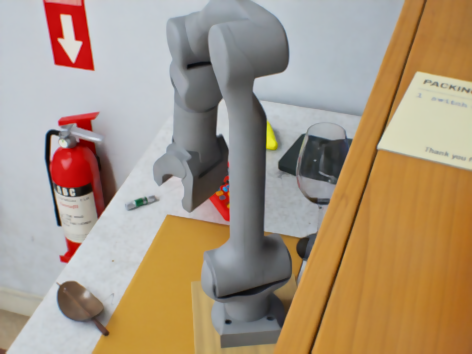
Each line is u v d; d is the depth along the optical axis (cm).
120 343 116.4
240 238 105.0
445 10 71.4
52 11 171.2
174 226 135.8
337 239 48.7
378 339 42.6
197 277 126.3
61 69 180.4
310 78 160.5
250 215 102.0
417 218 50.0
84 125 187.9
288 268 110.0
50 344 116.8
